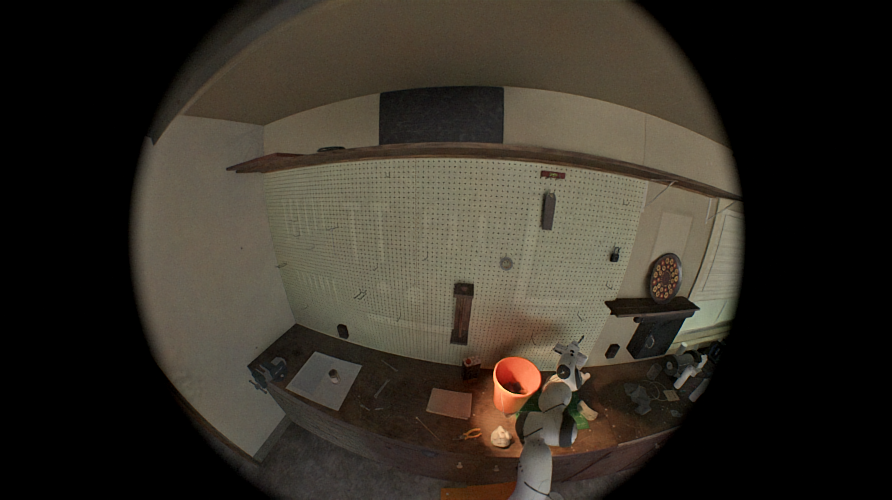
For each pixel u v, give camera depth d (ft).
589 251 2.783
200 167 2.161
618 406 2.356
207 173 2.324
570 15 0.882
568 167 2.518
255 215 3.580
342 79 2.182
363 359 4.030
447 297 3.516
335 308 4.219
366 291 3.853
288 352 3.800
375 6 0.994
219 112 2.049
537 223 2.849
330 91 2.490
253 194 3.465
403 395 3.237
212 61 0.354
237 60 1.129
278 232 3.963
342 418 2.592
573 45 1.231
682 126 1.796
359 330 4.266
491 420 2.710
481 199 2.920
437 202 3.063
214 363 2.299
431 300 3.694
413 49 1.663
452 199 3.005
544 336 3.386
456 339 3.357
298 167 3.415
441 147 2.162
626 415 2.115
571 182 2.568
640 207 2.383
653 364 2.693
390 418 2.740
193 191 2.103
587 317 3.102
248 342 3.241
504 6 0.969
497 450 2.162
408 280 3.570
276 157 2.349
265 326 3.800
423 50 1.686
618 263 2.714
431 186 3.009
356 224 3.454
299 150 3.358
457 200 2.994
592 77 1.661
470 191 2.918
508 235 2.992
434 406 3.009
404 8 1.050
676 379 2.260
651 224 2.463
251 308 3.454
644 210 2.442
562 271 2.971
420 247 3.335
